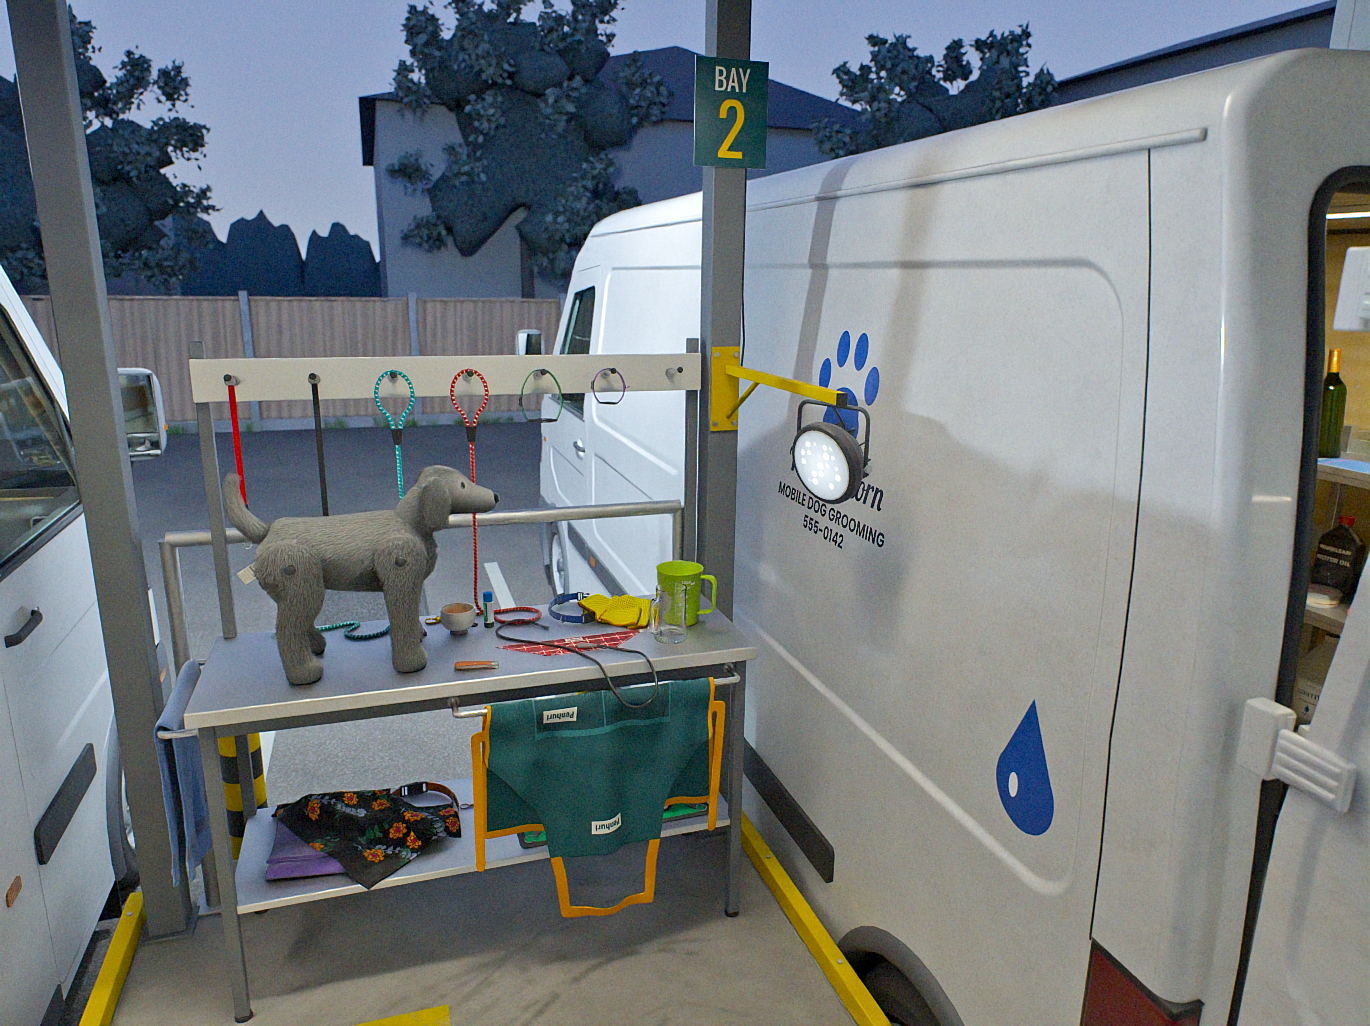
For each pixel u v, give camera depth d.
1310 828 1.206
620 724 2.205
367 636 2.352
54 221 1.980
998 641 1.758
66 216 1.984
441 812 2.428
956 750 1.906
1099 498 1.538
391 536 2.101
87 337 2.050
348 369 2.262
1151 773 1.398
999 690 1.757
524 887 2.656
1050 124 1.701
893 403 2.149
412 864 2.267
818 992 2.282
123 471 2.148
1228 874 1.372
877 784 2.210
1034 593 1.672
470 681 2.122
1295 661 1.331
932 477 1.988
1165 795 1.375
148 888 2.385
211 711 1.957
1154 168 1.451
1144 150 1.472
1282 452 1.317
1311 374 1.321
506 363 2.379
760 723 2.901
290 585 2.023
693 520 2.672
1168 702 1.374
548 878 2.698
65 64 1.927
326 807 2.369
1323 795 1.166
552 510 2.588
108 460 2.121
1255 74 1.325
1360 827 1.152
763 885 2.681
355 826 2.336
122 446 2.154
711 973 2.339
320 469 2.250
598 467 4.874
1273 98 1.321
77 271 2.014
